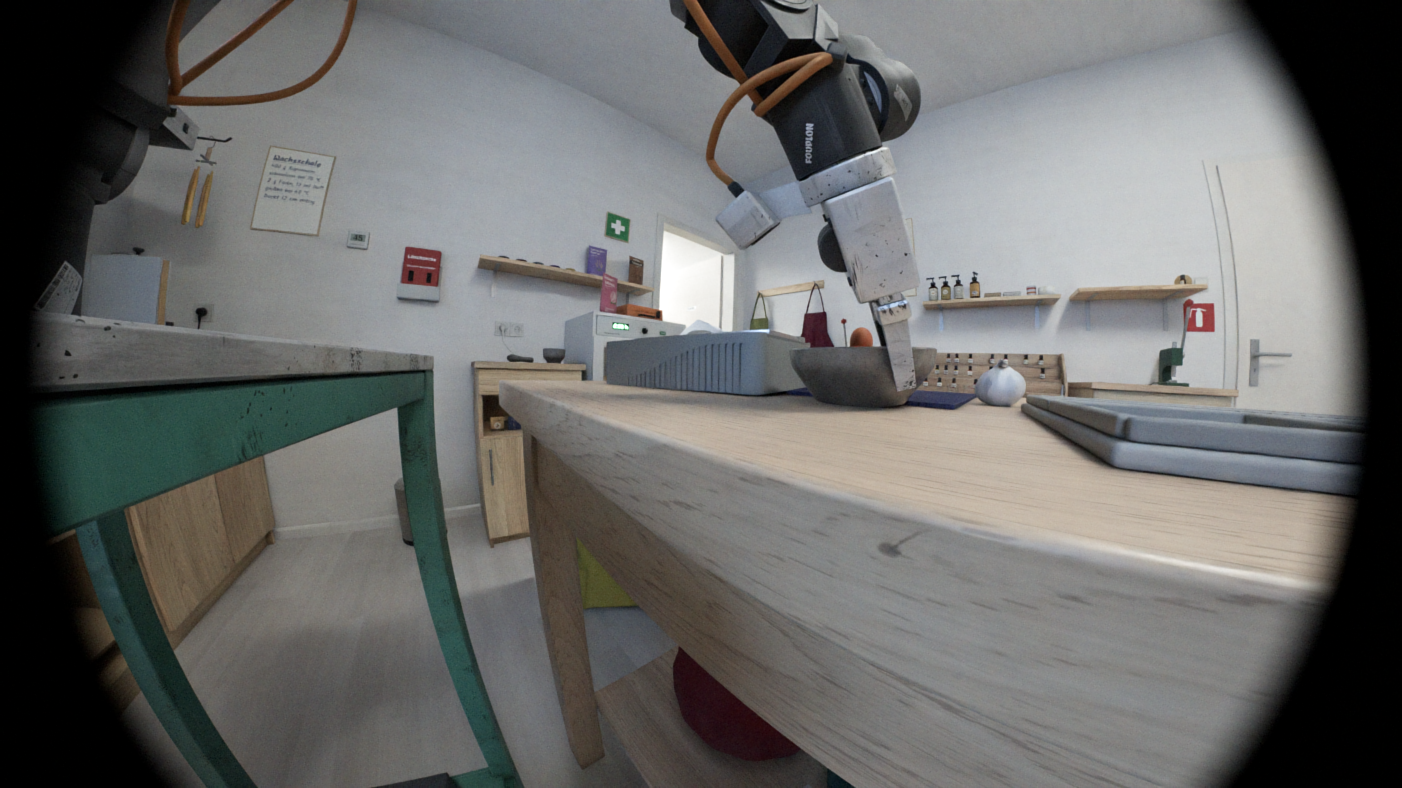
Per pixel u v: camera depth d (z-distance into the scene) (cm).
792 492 6.6
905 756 6.4
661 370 36.9
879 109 14.2
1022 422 14.4
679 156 236.4
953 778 5.2
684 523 9.4
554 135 165.6
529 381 42.4
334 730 32.4
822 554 6.0
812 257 245.4
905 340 17.2
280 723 27.6
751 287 295.4
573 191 180.2
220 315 67.0
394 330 122.2
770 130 212.4
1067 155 106.5
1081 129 97.4
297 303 90.0
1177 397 61.9
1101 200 98.1
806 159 14.8
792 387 36.1
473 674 27.7
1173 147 65.4
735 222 16.0
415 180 118.6
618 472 12.7
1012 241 138.0
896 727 6.9
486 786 25.6
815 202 16.0
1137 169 81.2
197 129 35.6
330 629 56.1
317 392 9.8
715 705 38.1
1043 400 14.5
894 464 7.3
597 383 44.1
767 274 280.8
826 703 8.9
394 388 18.8
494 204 148.9
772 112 14.5
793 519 6.5
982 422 14.6
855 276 15.8
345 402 12.2
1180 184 67.1
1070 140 103.3
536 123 156.5
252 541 64.8
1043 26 77.7
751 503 7.4
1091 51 76.5
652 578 17.8
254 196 69.7
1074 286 115.2
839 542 5.7
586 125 178.9
